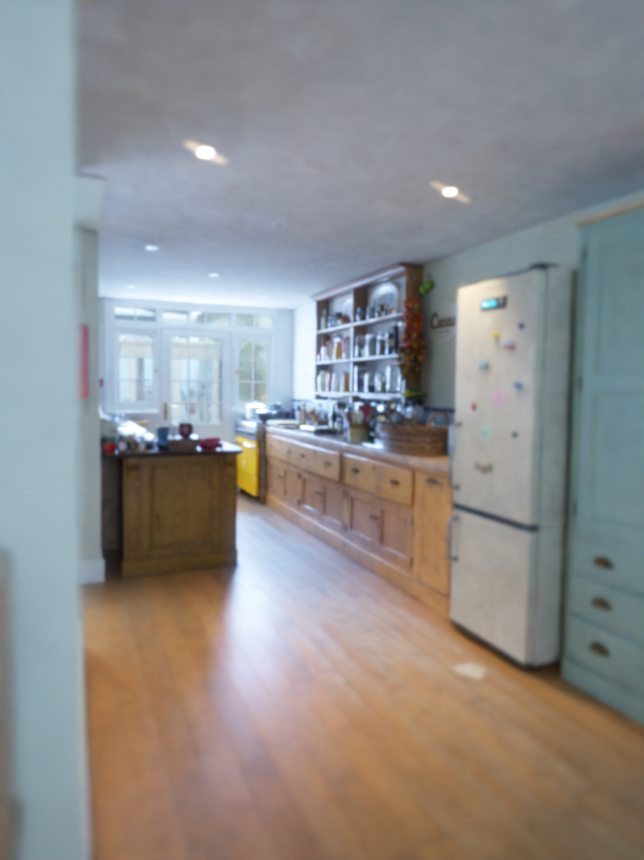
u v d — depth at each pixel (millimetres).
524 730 2331
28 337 1267
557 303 2726
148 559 4191
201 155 2601
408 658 2942
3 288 1245
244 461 7100
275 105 2142
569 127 2289
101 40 1753
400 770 2076
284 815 1850
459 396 3225
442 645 3097
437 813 1868
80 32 1715
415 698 2562
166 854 1690
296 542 5129
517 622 2819
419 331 4710
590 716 2437
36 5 1237
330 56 1822
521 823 1829
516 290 2802
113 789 1959
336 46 1768
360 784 2000
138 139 2453
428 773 2062
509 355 2852
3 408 1258
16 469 1274
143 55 1830
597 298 2572
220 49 1792
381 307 5227
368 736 2277
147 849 1707
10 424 1264
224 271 5222
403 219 3555
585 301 2631
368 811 1872
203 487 4345
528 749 2208
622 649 2455
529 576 2758
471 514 3141
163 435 4155
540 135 2364
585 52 1782
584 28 1665
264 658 2922
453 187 2983
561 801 1930
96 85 2017
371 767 2090
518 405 2798
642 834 1790
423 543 3691
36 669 1312
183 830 1782
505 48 1767
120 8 1604
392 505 4063
